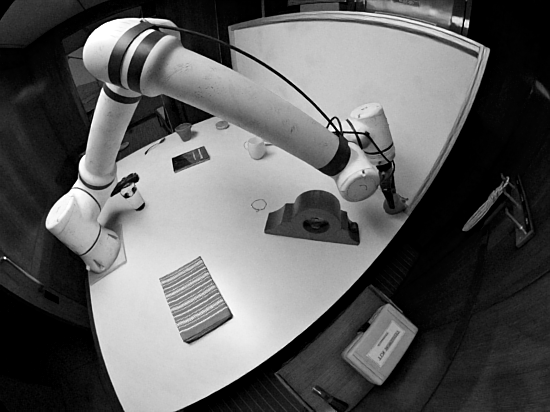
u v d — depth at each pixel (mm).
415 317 594
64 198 384
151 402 277
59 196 690
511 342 105
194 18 1012
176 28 184
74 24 370
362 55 521
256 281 548
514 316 134
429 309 534
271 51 846
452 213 1022
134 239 635
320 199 537
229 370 377
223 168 907
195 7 937
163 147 1096
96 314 418
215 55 1387
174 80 216
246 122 291
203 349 410
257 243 634
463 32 265
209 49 1311
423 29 286
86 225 435
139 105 3587
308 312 485
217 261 589
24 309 524
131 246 613
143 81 195
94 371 684
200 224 686
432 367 266
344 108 731
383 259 1409
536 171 216
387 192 548
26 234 328
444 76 344
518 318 121
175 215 716
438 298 530
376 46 458
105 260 511
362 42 485
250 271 569
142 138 3003
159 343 403
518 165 348
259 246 627
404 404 227
